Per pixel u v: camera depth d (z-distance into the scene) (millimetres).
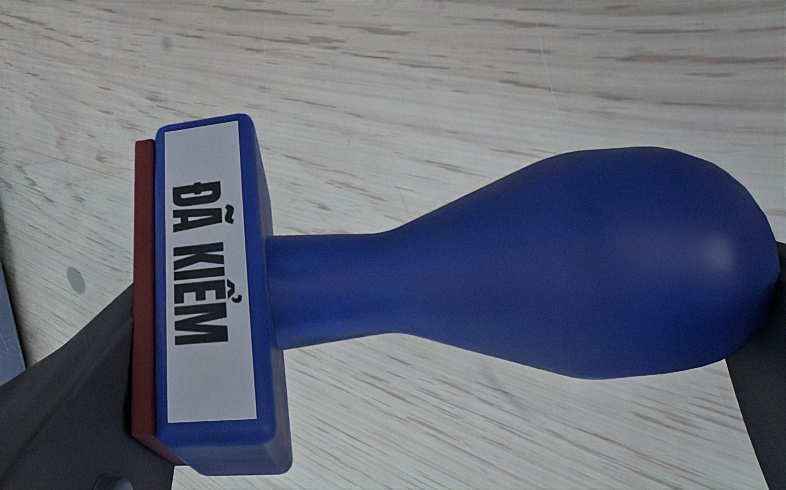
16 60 311
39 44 294
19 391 78
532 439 200
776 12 134
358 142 201
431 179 189
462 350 204
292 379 263
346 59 193
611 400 179
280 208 232
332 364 245
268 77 215
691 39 141
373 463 250
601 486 191
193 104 242
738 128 142
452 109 178
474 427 212
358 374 238
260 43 212
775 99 137
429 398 220
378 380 232
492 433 208
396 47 182
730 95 140
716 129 143
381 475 250
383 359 227
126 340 87
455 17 168
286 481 292
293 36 202
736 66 139
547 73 159
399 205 200
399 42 180
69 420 75
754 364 80
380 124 194
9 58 315
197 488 348
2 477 65
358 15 186
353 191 209
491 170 177
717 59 140
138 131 270
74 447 76
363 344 231
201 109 240
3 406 75
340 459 262
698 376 164
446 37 172
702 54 141
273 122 220
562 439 193
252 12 209
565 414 189
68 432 74
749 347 81
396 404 231
